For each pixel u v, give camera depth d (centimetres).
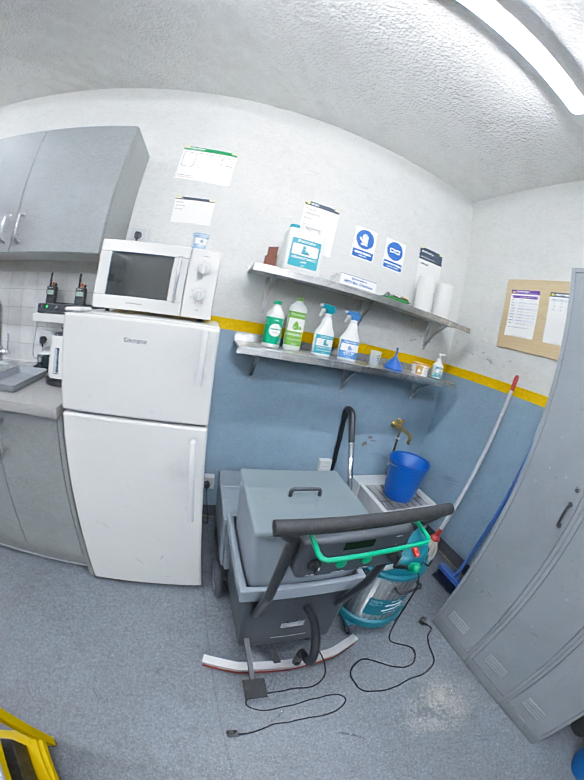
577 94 31.9
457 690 70.6
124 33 38.9
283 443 174.4
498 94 59.9
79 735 27.0
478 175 130.9
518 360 139.4
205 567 131.5
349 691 75.2
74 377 75.6
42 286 104.6
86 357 75.5
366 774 37.0
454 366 189.4
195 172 114.4
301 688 75.1
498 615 80.6
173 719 50.0
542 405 122.3
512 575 82.2
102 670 57.6
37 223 73.5
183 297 94.2
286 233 125.8
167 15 35.9
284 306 151.0
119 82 73.5
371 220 150.0
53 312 101.6
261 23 48.8
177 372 86.7
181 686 64.9
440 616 109.1
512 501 92.4
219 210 125.3
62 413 80.2
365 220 149.0
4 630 46.6
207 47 61.3
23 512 80.6
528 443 128.0
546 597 64.6
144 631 83.4
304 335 159.0
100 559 95.2
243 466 170.8
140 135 80.8
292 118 117.0
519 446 133.4
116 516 92.8
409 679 79.8
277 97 102.8
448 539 169.7
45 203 71.9
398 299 147.0
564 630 51.4
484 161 114.2
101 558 95.3
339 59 69.0
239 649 89.3
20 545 88.2
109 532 93.5
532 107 56.5
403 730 55.1
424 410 202.4
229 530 95.4
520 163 99.8
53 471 82.5
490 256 157.7
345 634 105.5
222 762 38.1
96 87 71.2
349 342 147.5
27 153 57.8
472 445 166.7
